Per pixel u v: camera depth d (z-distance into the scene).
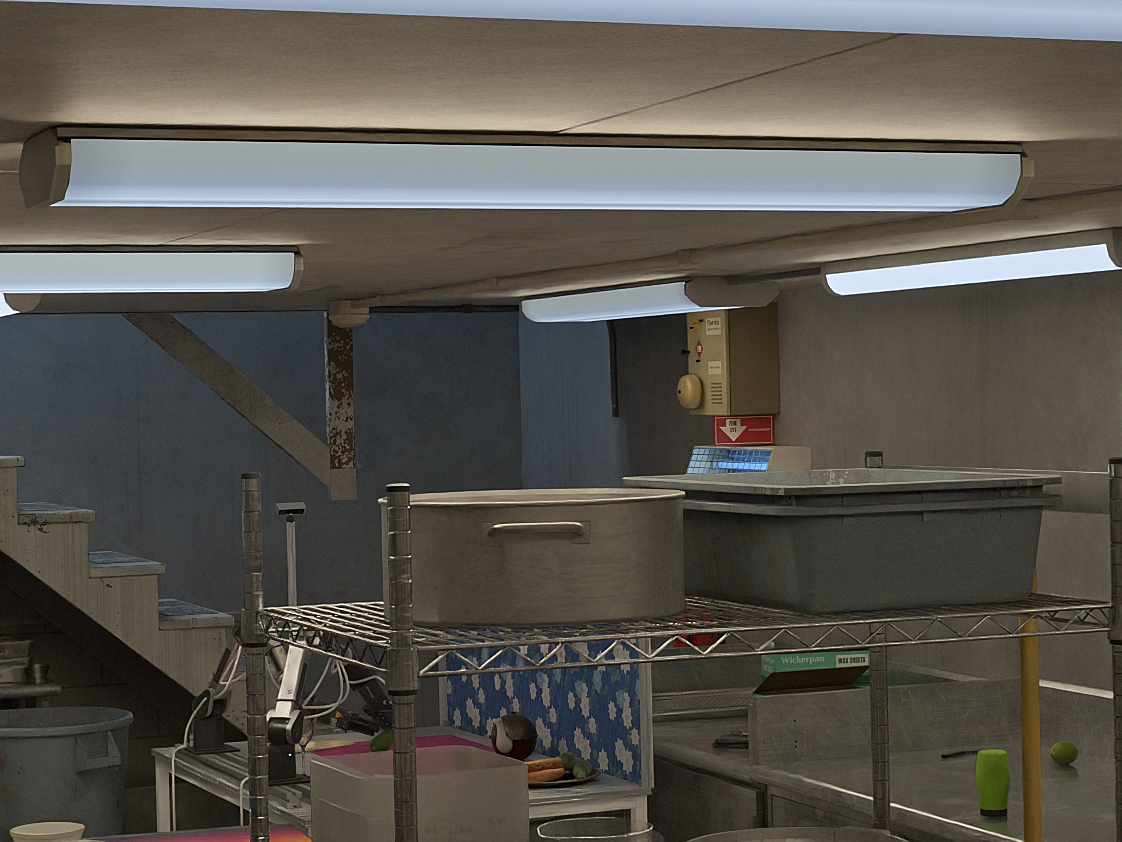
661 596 2.869
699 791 6.558
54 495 9.100
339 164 2.820
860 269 5.906
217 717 7.112
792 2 1.323
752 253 5.093
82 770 7.904
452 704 7.821
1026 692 3.216
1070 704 6.266
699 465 8.056
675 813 6.702
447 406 9.710
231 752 7.091
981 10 1.366
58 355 9.148
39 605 9.079
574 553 2.799
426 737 7.595
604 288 7.172
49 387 9.135
